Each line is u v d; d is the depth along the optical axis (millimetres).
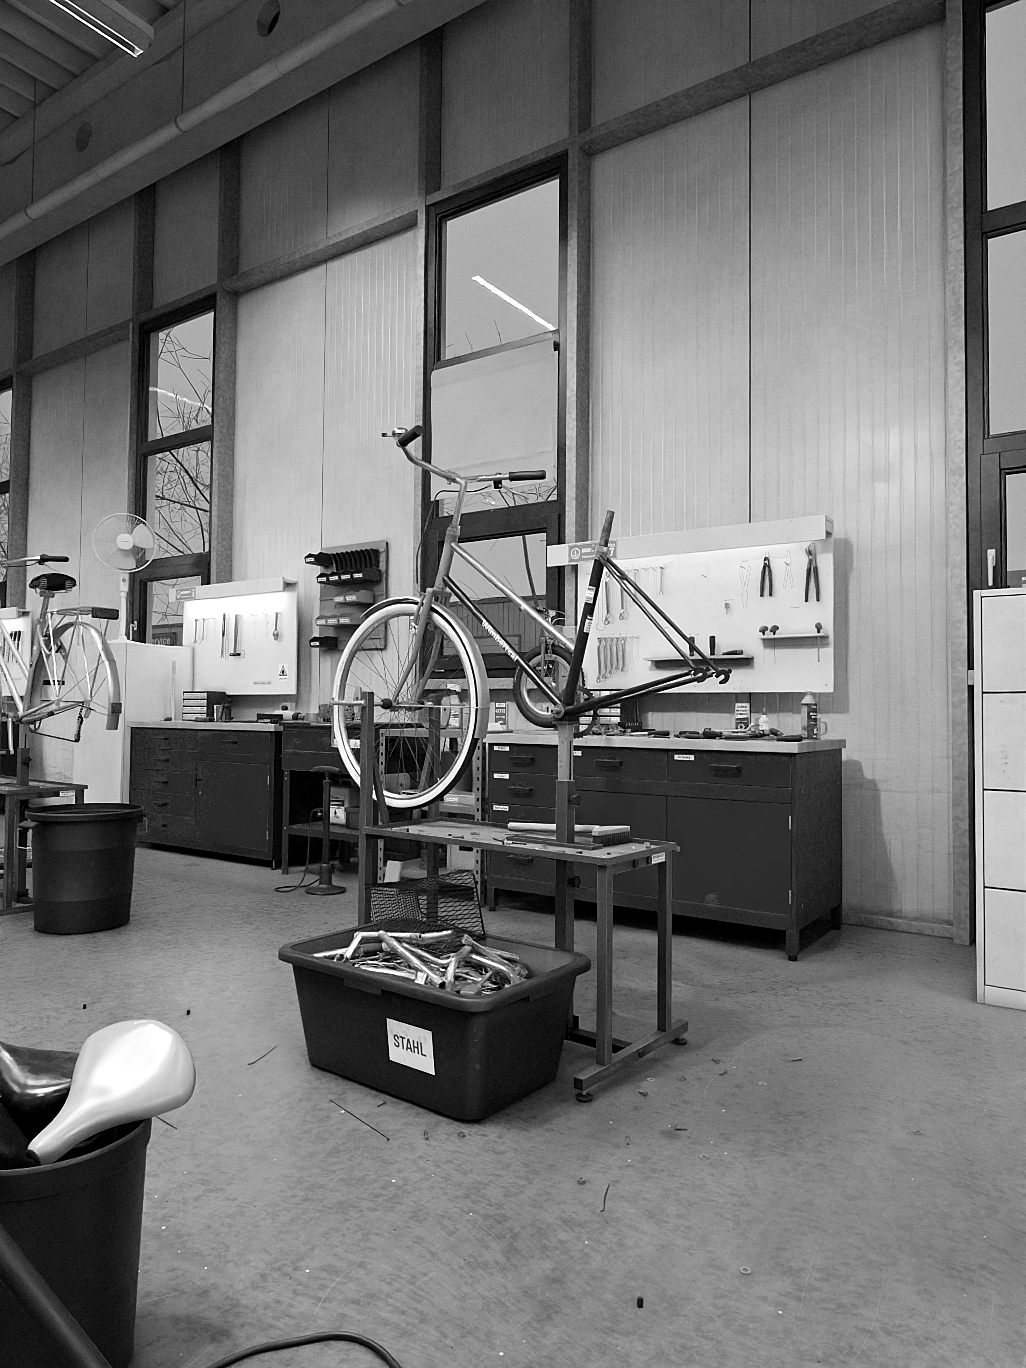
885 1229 1659
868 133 4194
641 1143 1981
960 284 3819
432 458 5452
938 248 4004
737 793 3591
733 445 4517
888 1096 2237
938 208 4010
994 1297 1468
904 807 4006
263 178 6665
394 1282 1492
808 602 4106
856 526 4164
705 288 4632
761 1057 2483
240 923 3976
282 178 6545
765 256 4457
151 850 5990
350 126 6159
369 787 2851
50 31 6890
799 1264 1551
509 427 5131
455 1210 1709
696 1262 1554
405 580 5732
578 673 2549
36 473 8382
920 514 4009
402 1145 1962
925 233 4037
